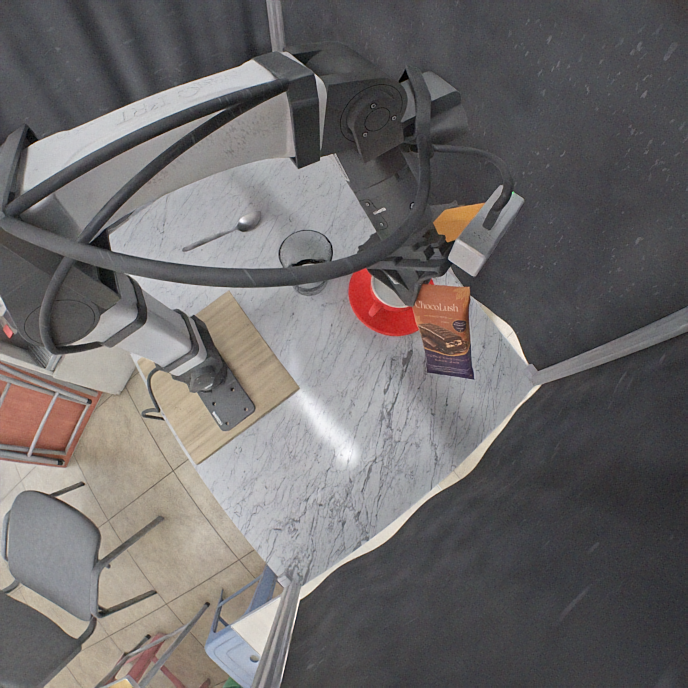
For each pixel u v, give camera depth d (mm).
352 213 667
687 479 140
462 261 228
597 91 200
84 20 266
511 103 297
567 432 346
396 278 344
